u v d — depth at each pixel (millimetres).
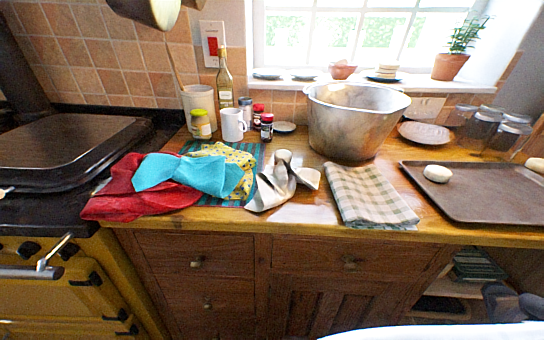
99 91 927
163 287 695
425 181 629
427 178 641
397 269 594
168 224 494
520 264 764
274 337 892
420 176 649
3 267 422
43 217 483
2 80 773
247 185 553
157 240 560
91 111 946
